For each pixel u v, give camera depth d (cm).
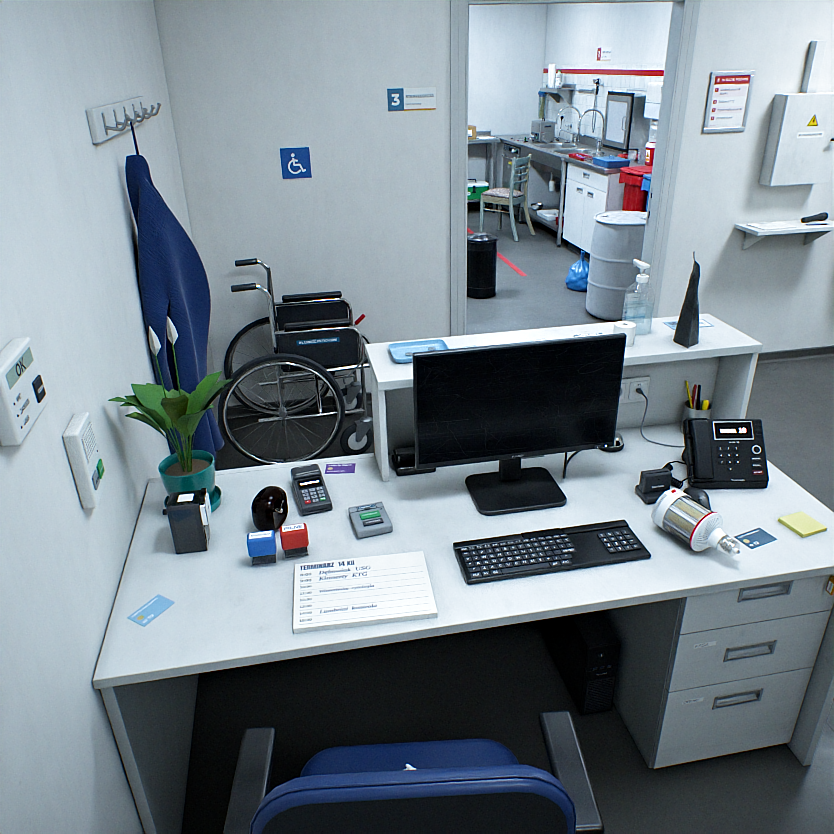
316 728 211.6
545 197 842.8
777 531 171.5
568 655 217.6
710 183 392.2
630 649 200.7
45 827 108.1
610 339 173.4
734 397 210.8
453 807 90.8
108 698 140.3
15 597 106.2
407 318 394.1
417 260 380.6
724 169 390.1
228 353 374.7
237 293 370.5
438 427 175.4
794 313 439.9
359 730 210.6
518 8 846.4
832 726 207.7
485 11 841.3
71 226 154.0
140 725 156.0
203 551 170.1
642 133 650.7
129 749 147.2
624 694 208.1
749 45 363.2
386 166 356.3
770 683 187.0
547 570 158.9
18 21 134.3
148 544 173.2
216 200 348.5
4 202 118.1
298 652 141.5
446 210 371.6
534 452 184.2
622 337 173.9
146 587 158.9
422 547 169.4
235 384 321.9
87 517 143.9
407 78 340.2
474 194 896.7
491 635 243.9
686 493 181.4
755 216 406.0
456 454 179.9
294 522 179.9
